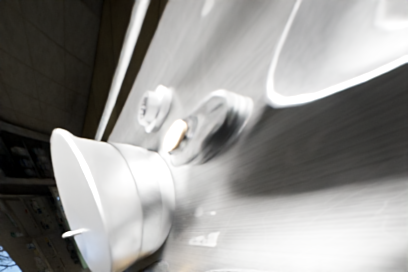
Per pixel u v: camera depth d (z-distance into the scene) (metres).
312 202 0.114
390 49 0.087
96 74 1.176
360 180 0.104
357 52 0.093
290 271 0.134
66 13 0.970
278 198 0.122
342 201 0.108
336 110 0.103
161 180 0.166
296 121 0.110
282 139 0.114
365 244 0.110
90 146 0.129
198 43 0.138
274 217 0.127
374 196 0.103
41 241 2.308
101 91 1.178
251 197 0.131
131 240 0.154
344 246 0.114
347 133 0.102
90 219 0.140
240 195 0.136
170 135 0.098
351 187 0.105
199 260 0.195
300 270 0.130
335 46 0.095
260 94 0.117
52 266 2.566
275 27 0.112
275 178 0.120
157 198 0.160
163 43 0.159
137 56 0.858
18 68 1.110
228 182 0.139
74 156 0.115
